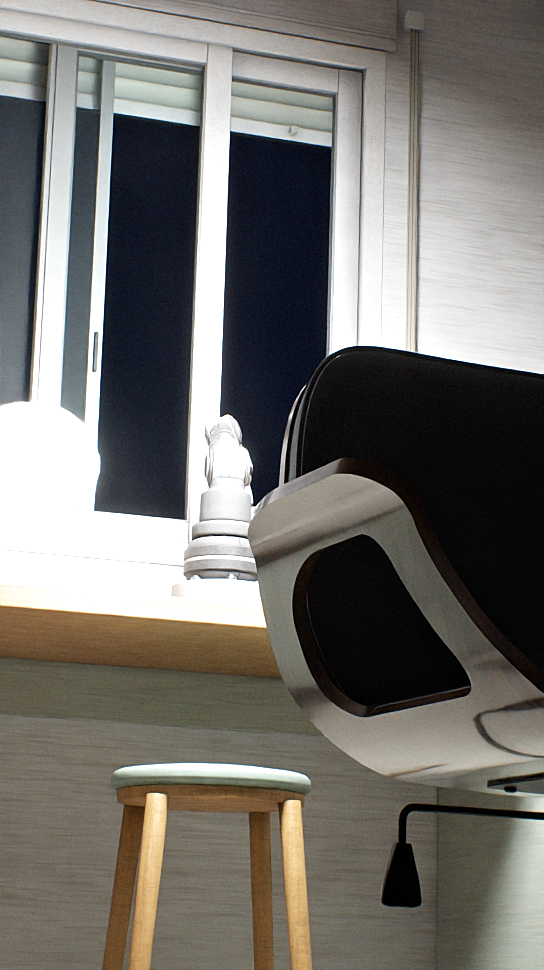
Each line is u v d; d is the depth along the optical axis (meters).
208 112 4.179
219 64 4.208
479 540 2.209
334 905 3.914
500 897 3.706
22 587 3.284
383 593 2.112
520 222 4.341
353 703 1.965
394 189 4.263
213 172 4.156
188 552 3.517
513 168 4.362
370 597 2.101
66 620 3.372
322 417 2.171
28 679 3.785
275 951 3.861
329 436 2.163
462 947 3.839
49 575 3.870
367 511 1.834
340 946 3.902
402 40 4.340
